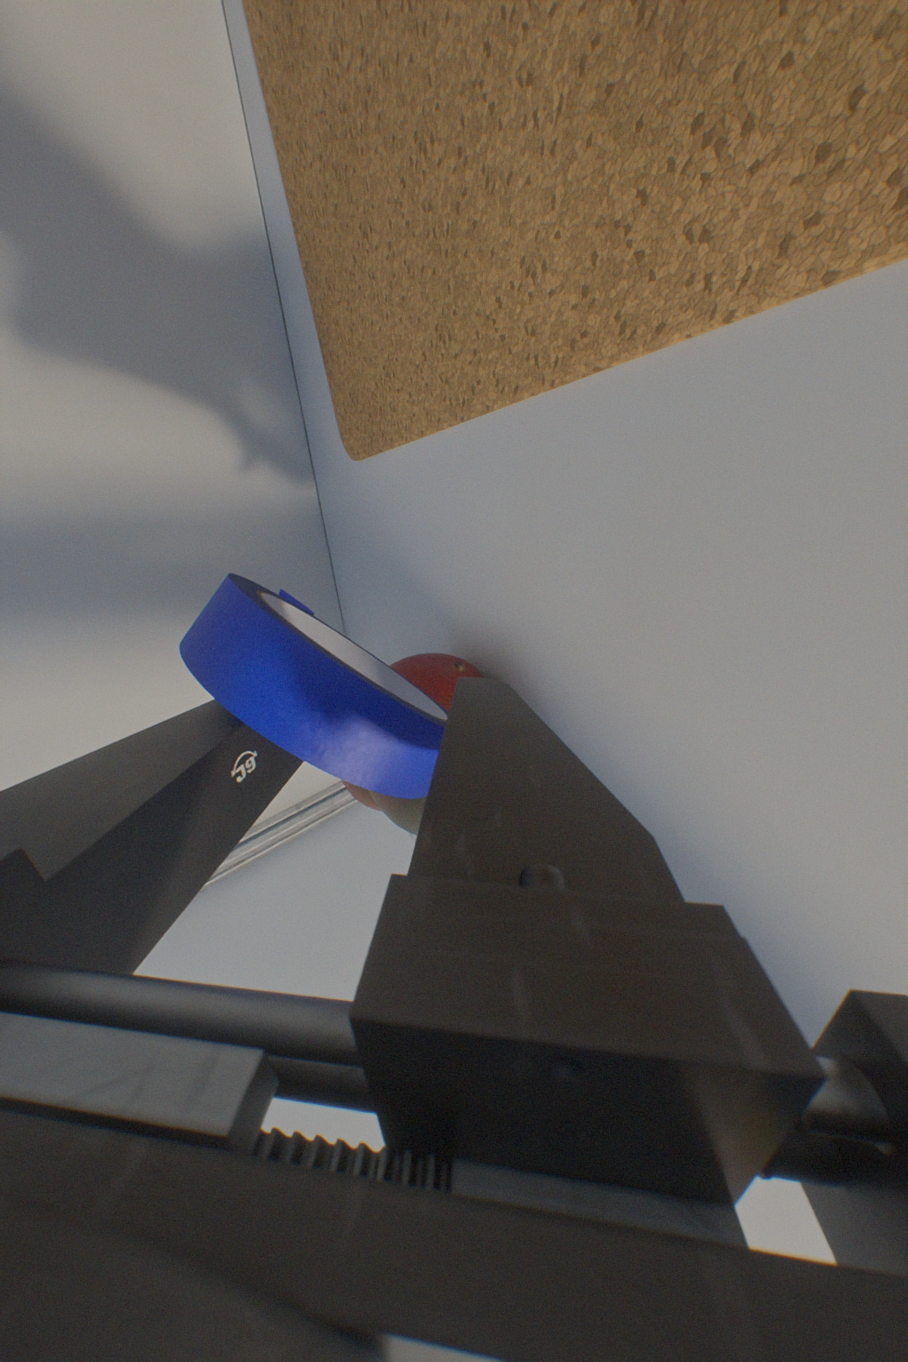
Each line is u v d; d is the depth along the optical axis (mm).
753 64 79
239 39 228
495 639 236
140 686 405
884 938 120
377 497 297
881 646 97
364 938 532
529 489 172
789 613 110
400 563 306
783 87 78
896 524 88
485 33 118
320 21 169
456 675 219
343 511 367
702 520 120
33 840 56
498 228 137
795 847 133
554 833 53
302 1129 396
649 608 145
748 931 161
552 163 116
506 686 100
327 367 282
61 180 228
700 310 100
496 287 146
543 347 139
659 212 100
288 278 287
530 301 137
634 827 53
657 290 106
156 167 245
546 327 136
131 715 415
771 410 98
